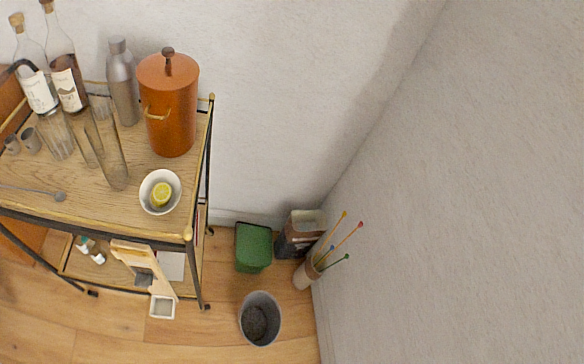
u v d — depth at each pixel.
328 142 0.892
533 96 0.254
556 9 0.172
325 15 0.523
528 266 0.251
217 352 0.851
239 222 1.133
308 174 1.030
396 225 0.681
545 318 0.193
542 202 0.236
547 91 0.221
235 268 1.127
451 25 0.465
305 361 0.971
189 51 0.538
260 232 1.094
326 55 0.613
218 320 0.938
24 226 0.454
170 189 0.404
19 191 0.246
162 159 0.465
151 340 0.752
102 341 0.639
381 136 0.798
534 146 0.257
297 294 1.179
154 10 0.431
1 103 0.313
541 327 0.197
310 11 0.512
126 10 0.405
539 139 0.246
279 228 1.357
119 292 0.789
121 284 0.613
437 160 0.534
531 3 0.225
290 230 1.038
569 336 0.138
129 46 0.474
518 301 0.258
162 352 0.747
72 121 0.395
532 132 0.261
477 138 0.404
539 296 0.215
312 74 0.657
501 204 0.332
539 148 0.246
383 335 0.651
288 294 1.160
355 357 0.771
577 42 0.143
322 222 1.155
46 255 0.660
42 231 0.561
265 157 0.905
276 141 0.849
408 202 0.638
